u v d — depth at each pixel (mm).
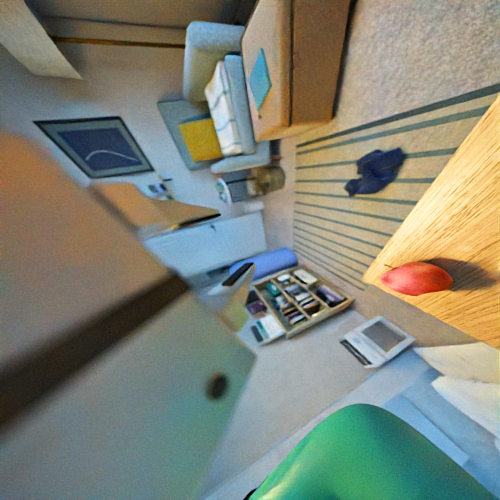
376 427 93
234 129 1057
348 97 729
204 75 954
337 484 80
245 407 1042
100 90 1128
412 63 529
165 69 1183
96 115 1196
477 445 1080
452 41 451
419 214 182
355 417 102
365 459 82
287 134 940
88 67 1049
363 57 622
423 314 943
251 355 50
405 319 1075
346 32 628
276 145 1328
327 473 85
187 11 990
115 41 937
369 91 657
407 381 969
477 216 145
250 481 741
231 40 778
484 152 125
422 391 1285
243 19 1001
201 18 1048
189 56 830
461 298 187
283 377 1157
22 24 746
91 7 883
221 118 1104
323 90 699
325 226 1298
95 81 1095
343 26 584
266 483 96
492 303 166
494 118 115
